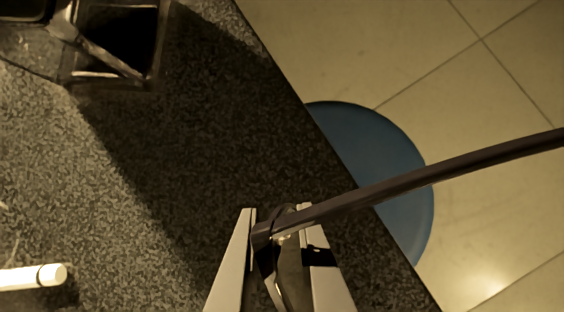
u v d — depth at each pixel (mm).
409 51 1210
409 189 98
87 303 332
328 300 95
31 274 326
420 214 591
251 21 1308
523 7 1178
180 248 327
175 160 341
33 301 340
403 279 297
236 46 349
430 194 599
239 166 331
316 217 104
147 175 342
